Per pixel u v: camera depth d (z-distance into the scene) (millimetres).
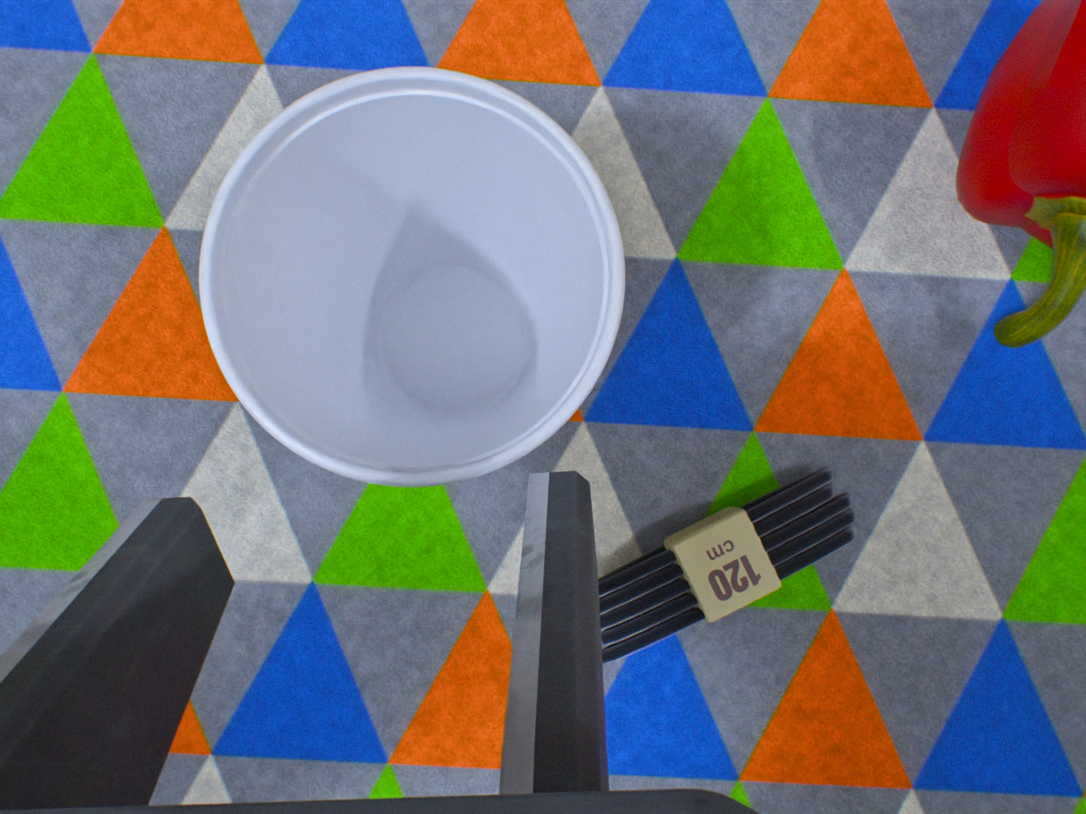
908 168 233
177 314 226
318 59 231
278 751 221
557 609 88
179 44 230
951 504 229
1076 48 178
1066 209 196
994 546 228
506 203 177
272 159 144
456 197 183
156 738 104
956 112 235
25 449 223
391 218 189
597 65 233
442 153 165
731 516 214
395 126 154
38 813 58
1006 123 198
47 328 225
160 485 224
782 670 225
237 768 220
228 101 230
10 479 223
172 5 231
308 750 221
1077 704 227
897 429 229
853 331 231
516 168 160
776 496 216
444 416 221
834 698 225
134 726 100
